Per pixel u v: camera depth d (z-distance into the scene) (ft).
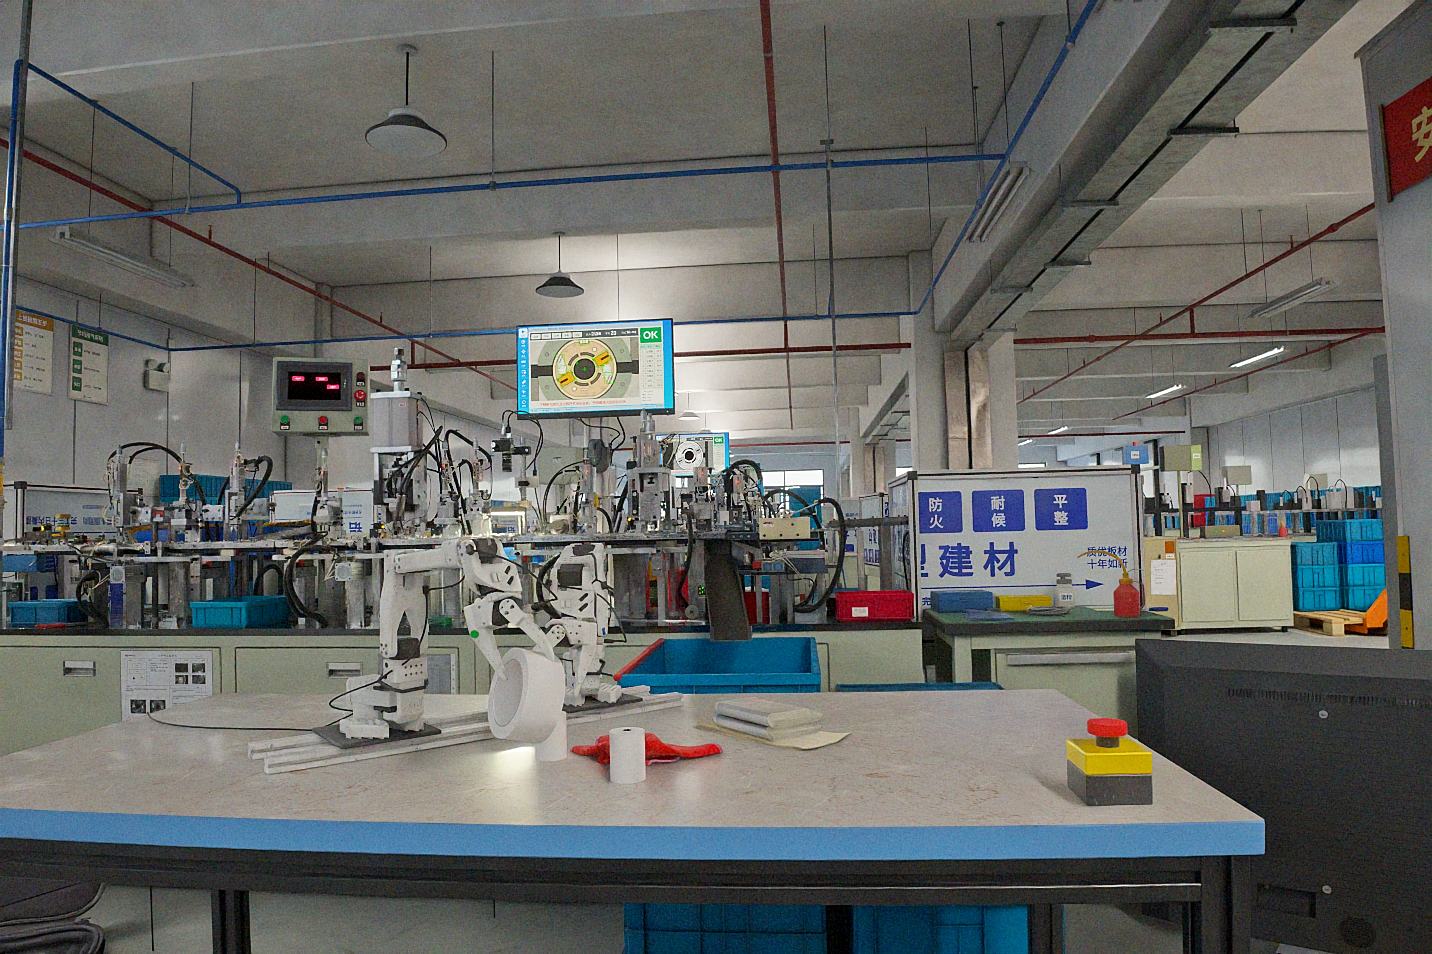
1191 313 31.562
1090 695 7.826
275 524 11.257
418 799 3.278
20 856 3.208
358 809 3.161
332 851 3.033
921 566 9.345
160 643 8.674
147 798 3.292
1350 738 6.432
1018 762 3.587
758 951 5.970
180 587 9.550
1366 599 25.911
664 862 2.965
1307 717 6.608
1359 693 6.408
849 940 6.566
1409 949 6.142
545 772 3.630
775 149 17.523
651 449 8.964
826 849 2.889
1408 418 12.237
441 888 3.026
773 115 16.039
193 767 3.748
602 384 9.994
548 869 2.998
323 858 3.068
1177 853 2.792
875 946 5.816
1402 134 11.998
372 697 4.006
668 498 9.190
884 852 2.873
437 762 3.813
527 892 3.000
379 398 9.148
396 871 3.079
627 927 6.083
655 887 2.964
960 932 5.771
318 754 3.752
